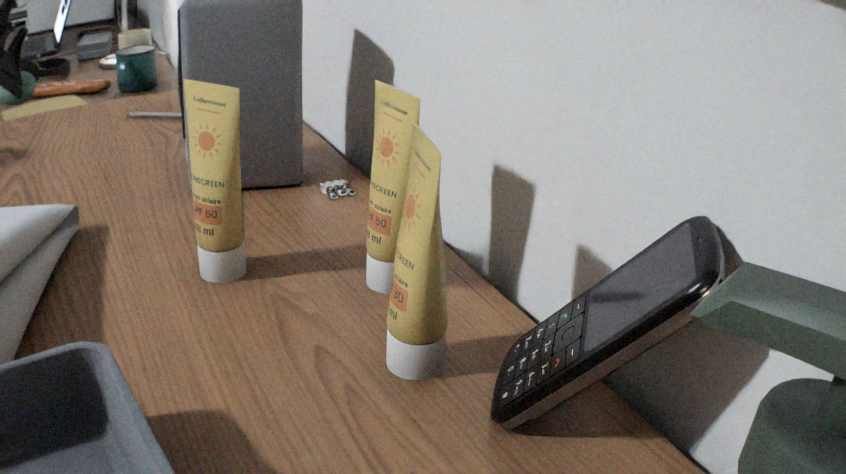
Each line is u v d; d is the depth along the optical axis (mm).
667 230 345
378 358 393
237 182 423
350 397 362
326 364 384
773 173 281
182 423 334
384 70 592
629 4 332
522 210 455
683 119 320
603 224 388
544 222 436
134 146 669
